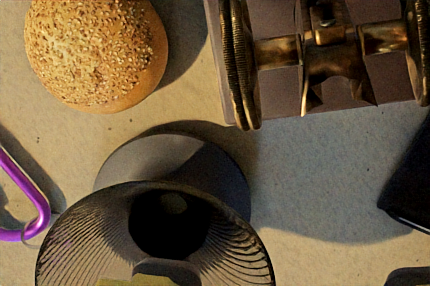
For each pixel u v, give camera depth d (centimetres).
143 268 17.6
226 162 50.1
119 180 50.7
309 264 53.7
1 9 48.5
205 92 49.8
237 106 24.0
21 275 55.1
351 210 52.2
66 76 46.1
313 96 24.3
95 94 46.6
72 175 52.2
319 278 54.1
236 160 51.3
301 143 50.7
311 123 50.2
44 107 50.7
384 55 37.0
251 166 51.4
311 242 53.1
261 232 53.1
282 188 51.9
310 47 24.1
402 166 50.6
